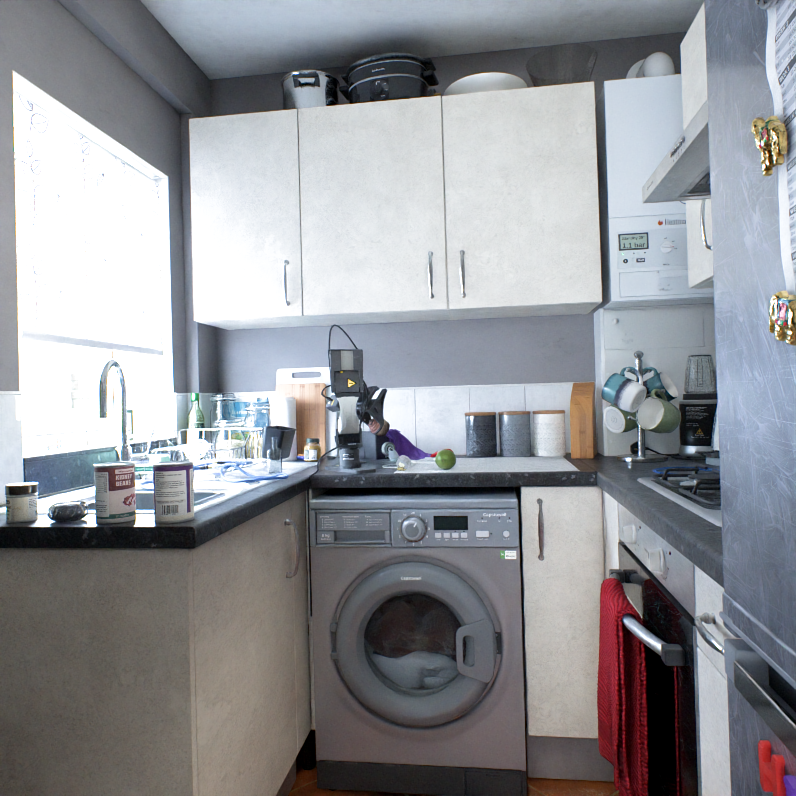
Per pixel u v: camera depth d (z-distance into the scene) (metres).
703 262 1.728
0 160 1.517
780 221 0.522
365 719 1.809
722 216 0.653
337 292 2.188
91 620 1.189
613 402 2.015
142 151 2.154
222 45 2.350
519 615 1.758
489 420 2.312
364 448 2.359
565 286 2.084
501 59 2.435
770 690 0.634
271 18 2.193
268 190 2.224
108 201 2.000
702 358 2.205
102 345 1.936
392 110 2.166
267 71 2.543
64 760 1.195
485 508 1.775
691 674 1.034
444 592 1.738
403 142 2.160
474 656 1.719
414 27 2.270
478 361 2.438
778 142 0.505
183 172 2.426
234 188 2.241
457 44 2.387
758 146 0.537
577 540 1.821
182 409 2.365
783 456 0.533
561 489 1.828
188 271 2.421
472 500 1.775
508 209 2.111
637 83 2.077
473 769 1.774
